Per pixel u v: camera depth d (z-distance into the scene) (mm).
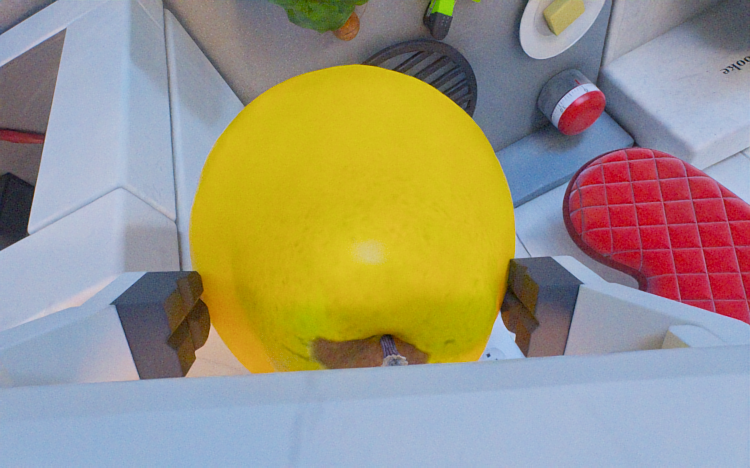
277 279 62
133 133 158
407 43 353
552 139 531
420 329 63
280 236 64
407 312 60
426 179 66
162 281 75
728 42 449
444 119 80
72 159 153
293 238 62
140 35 206
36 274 128
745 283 314
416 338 64
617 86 480
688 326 58
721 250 325
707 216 336
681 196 347
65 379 61
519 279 84
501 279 81
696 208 341
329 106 74
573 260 84
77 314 63
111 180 139
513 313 88
